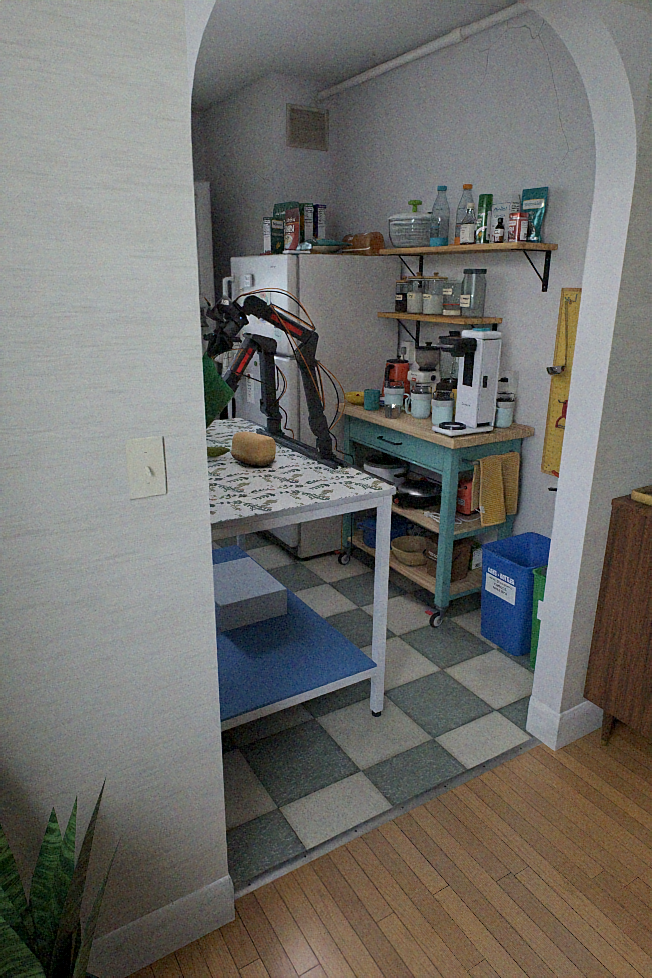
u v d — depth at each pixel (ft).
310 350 7.315
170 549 4.139
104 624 4.040
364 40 10.065
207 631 4.450
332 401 11.331
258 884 5.594
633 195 5.512
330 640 7.988
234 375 8.327
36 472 3.589
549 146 8.579
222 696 6.902
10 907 2.880
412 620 9.963
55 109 3.182
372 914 5.350
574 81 8.126
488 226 8.945
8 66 3.040
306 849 5.959
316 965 4.950
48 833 3.669
